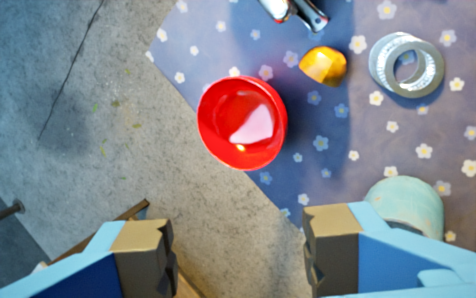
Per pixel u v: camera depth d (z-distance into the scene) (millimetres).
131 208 1734
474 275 58
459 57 443
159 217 1816
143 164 1754
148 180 1772
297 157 569
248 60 554
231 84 535
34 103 1941
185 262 1838
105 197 1932
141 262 78
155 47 612
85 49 1688
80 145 1891
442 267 62
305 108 541
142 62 1582
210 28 563
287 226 1536
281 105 494
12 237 2442
